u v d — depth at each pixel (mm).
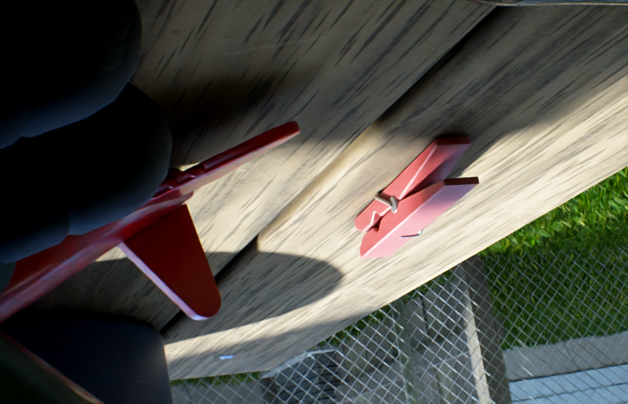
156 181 82
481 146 294
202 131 243
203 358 569
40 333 386
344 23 202
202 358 568
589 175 345
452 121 270
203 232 326
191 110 229
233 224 323
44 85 63
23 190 75
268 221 328
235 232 333
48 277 208
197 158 260
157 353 444
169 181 225
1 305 199
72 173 77
